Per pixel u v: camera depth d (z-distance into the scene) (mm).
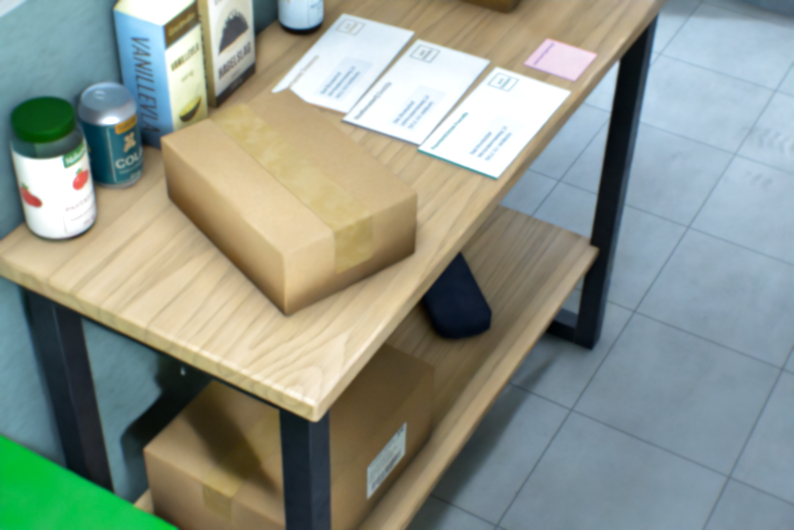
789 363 2471
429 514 2186
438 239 1487
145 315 1382
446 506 2199
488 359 2111
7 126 1419
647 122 3044
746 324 2548
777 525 2187
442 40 1800
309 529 1490
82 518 1382
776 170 2920
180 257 1452
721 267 2671
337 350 1352
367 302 1406
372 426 1788
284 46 1778
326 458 1443
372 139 1625
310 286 1379
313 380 1319
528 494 2223
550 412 2363
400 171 1579
